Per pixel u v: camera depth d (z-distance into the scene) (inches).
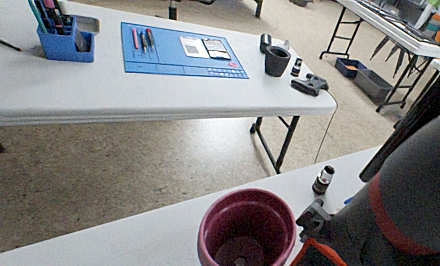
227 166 51.57
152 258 15.19
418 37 86.42
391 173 7.10
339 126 80.50
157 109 24.66
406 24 104.86
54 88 21.64
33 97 20.23
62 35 23.06
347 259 10.37
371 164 21.72
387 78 138.39
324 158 65.53
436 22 128.62
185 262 15.69
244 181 50.40
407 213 6.47
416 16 245.21
